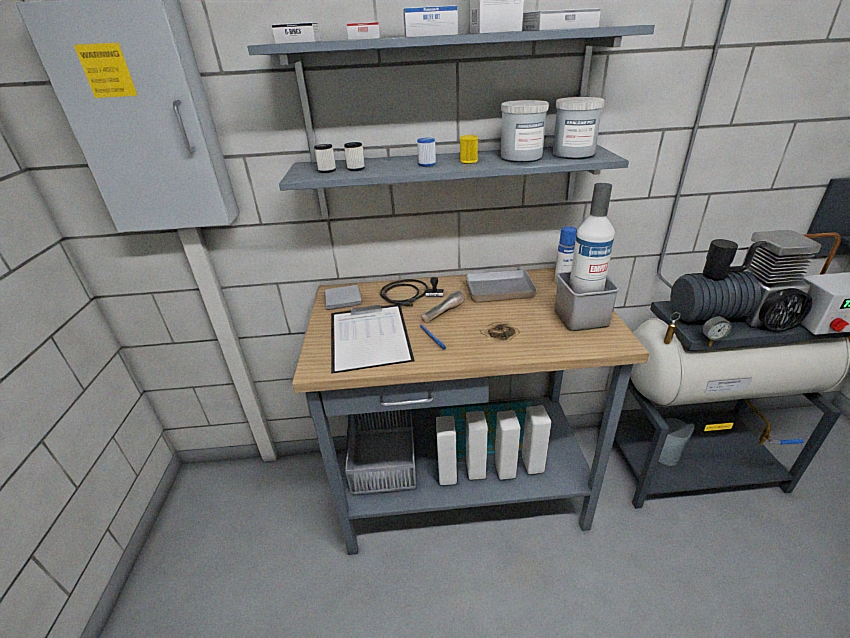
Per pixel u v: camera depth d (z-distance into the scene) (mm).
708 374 1488
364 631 1476
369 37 1133
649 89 1385
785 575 1566
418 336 1349
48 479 1349
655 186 1556
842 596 1502
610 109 1408
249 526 1813
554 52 1310
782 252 1354
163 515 1872
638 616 1478
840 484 1858
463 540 1724
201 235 1504
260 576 1642
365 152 1417
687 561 1621
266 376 1865
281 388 1906
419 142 1278
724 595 1521
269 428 2025
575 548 1679
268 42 1240
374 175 1246
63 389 1433
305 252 1583
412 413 1975
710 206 1613
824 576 1558
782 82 1406
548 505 1835
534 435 1560
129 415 1750
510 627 1467
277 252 1574
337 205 1502
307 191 1274
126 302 1631
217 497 1935
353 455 1750
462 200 1527
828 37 1347
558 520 1777
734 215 1640
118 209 1342
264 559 1695
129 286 1598
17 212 1315
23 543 1248
